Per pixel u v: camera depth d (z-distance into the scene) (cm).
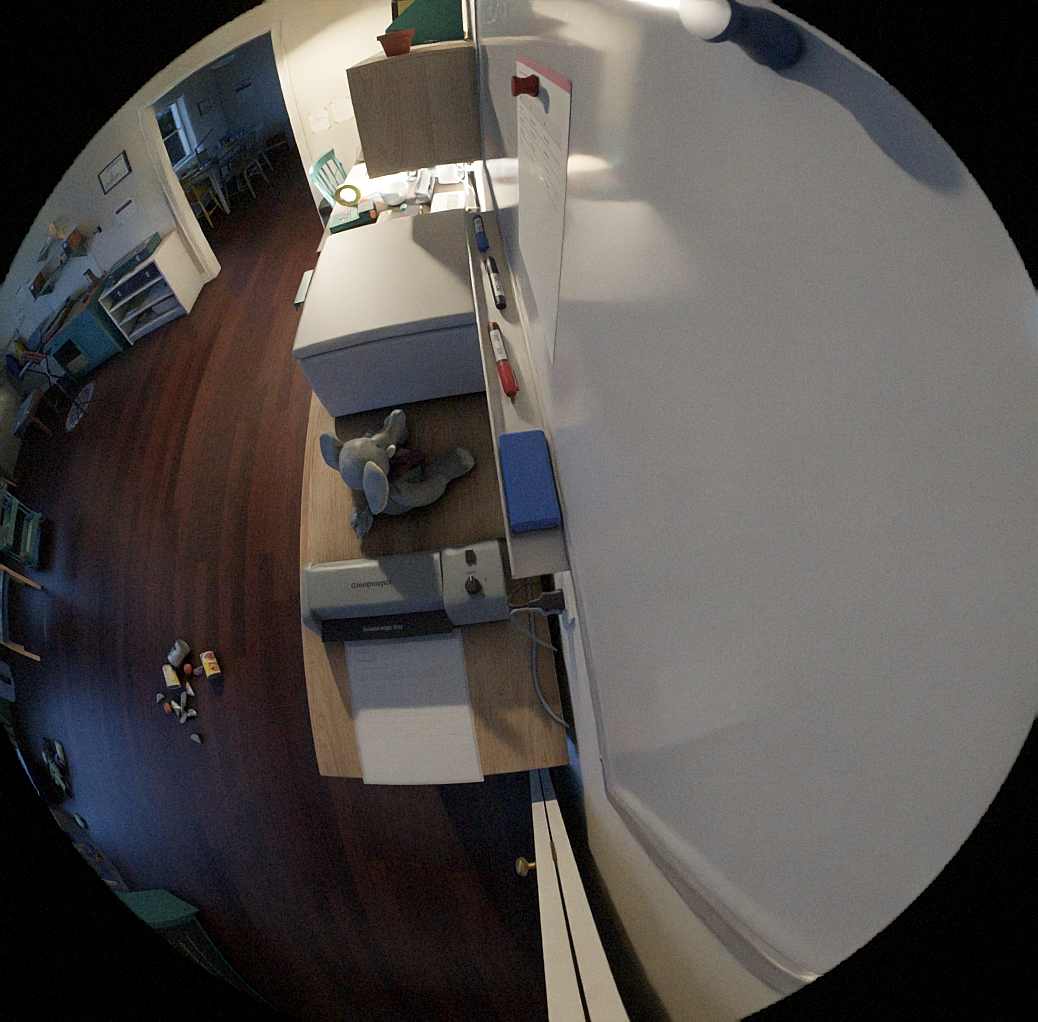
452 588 71.3
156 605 153.9
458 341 78.6
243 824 116.5
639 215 13.8
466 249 81.2
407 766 66.9
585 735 59.0
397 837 121.9
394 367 82.1
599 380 25.1
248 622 153.5
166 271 193.8
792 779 8.2
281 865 110.2
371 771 66.2
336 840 119.2
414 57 48.9
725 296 10.0
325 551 82.6
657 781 20.9
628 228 15.2
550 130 21.6
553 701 71.9
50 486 183.2
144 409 201.4
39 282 114.1
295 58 105.3
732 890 9.8
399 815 126.0
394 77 53.3
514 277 60.3
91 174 77.4
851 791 5.6
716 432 12.4
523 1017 72.7
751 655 11.2
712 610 14.0
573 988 12.9
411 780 65.8
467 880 114.8
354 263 81.1
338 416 94.7
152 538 167.3
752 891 8.4
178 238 197.2
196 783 121.3
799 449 8.3
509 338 57.4
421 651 75.4
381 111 61.9
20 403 195.5
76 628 143.4
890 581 5.6
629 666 26.4
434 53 48.9
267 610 155.8
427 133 71.1
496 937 101.8
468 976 89.5
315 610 69.9
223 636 150.5
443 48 49.0
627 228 15.3
